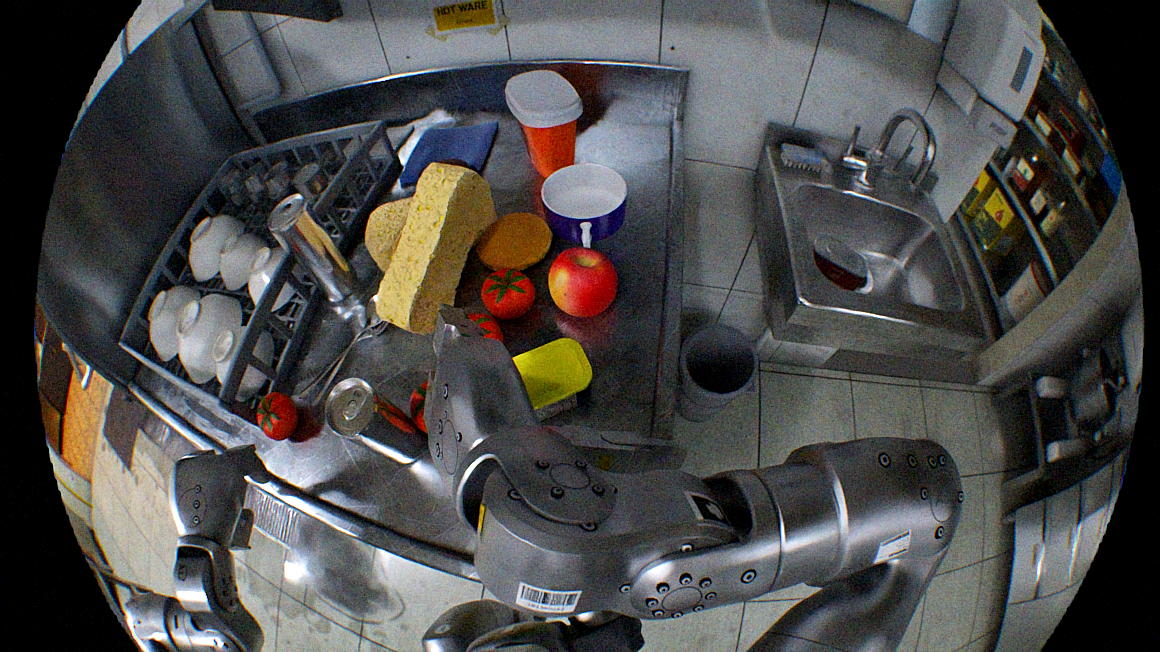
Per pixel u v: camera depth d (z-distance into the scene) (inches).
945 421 46.39
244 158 23.28
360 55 21.74
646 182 22.09
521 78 20.21
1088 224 27.00
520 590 4.46
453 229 15.36
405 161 24.56
